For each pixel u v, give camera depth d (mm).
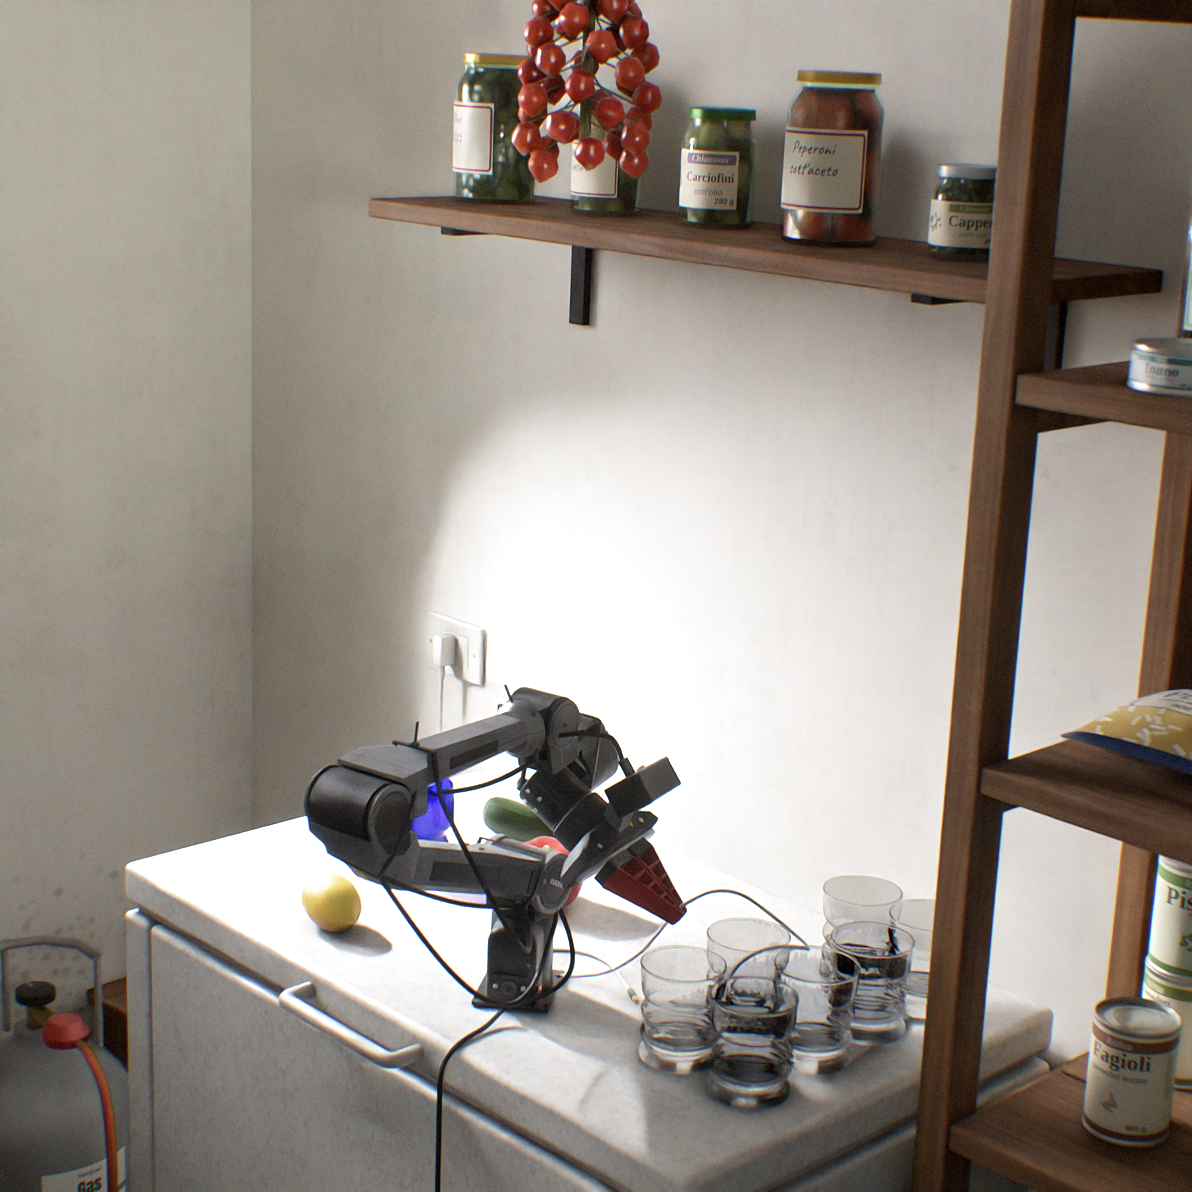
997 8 2132
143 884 2441
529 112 2114
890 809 2388
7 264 2874
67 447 2995
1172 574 2009
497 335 2760
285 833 2576
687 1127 1918
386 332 2929
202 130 3037
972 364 2217
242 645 3275
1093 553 2142
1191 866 1966
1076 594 2164
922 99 2215
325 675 3155
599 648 2704
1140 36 2020
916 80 2217
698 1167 1850
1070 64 1714
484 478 2821
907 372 2281
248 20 3051
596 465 2659
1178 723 1820
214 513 3189
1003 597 1807
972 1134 1905
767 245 2123
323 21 2931
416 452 2919
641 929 2339
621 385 2605
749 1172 1882
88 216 2942
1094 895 2202
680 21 2447
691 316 2502
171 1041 2446
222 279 3112
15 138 2844
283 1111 2291
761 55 2366
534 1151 1988
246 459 3208
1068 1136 1908
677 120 2473
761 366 2433
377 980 2189
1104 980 2209
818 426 2384
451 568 2900
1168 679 2029
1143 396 1667
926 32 2199
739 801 2561
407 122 2831
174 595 3170
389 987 2174
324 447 3074
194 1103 2429
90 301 2972
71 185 2915
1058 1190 1841
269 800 3315
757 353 2435
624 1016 2130
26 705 3037
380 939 2287
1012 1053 2145
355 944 2272
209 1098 2402
